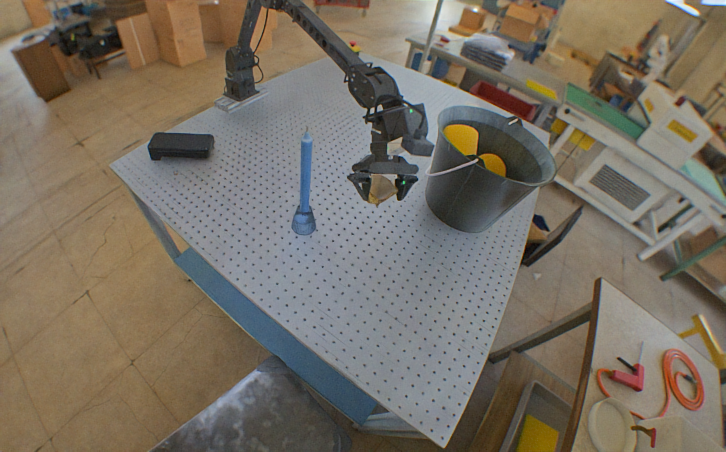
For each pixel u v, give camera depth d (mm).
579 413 507
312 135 957
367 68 513
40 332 1238
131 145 2181
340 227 726
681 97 1067
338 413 1155
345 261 668
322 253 678
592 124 1520
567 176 2292
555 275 1621
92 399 1092
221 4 3069
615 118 1577
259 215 736
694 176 1264
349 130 988
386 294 623
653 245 1616
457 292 632
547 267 1655
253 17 720
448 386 509
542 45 3153
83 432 1003
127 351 1242
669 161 1248
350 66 491
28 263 1473
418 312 600
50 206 1757
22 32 5572
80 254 1540
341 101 1116
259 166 849
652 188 1459
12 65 3793
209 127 969
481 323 588
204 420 819
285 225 721
